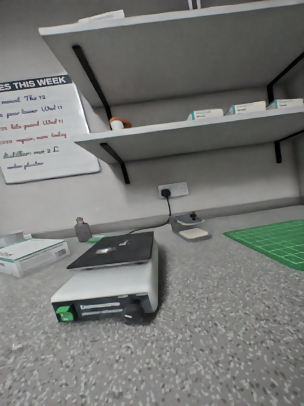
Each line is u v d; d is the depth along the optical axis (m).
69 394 0.114
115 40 0.349
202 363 0.122
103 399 0.109
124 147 0.436
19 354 0.152
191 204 0.659
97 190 0.638
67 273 0.316
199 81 0.525
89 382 0.120
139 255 0.219
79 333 0.166
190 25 0.339
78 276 0.213
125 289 0.170
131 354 0.137
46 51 0.565
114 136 0.350
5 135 0.588
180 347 0.137
